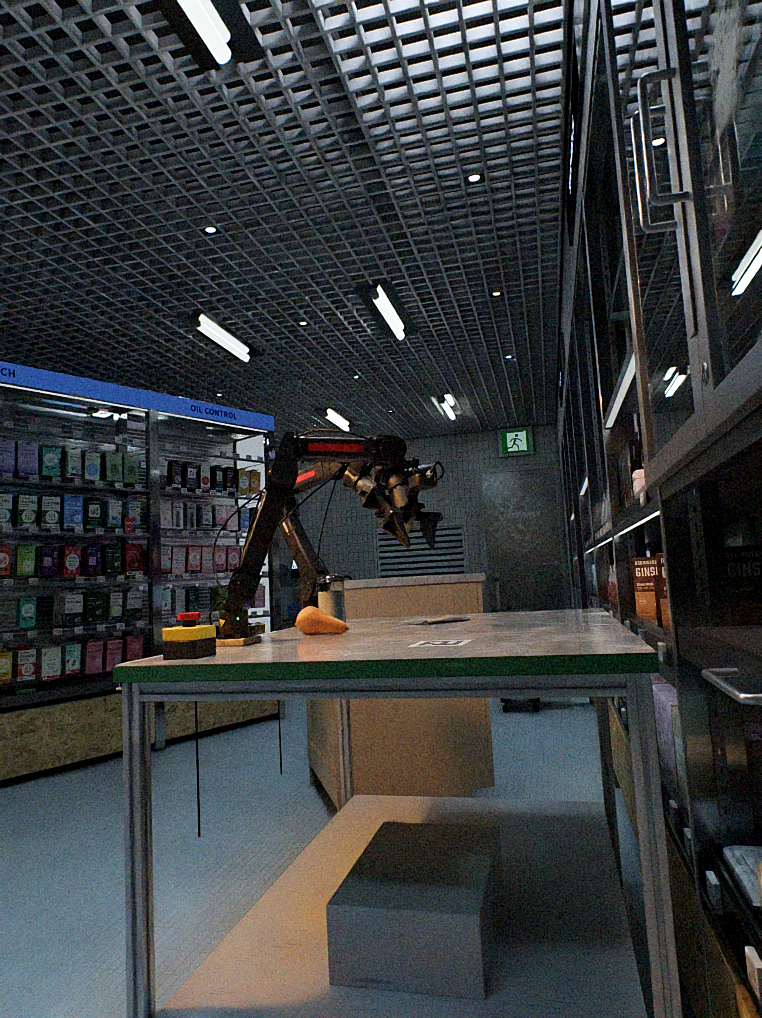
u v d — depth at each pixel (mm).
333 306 3897
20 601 3408
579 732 3720
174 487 4219
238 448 4963
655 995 870
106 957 1668
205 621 4175
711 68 595
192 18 1813
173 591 4131
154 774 3338
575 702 4576
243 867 2162
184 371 4901
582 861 1547
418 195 2811
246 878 2079
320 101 2229
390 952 1102
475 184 2754
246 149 2456
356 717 2423
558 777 2926
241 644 1356
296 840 2367
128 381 5033
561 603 7066
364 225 3039
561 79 2192
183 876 2119
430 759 2480
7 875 2202
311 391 5552
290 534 1910
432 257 3385
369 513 7645
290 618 6527
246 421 4599
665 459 934
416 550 7484
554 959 1161
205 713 4105
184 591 4164
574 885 1431
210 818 2646
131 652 3839
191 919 1838
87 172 2534
